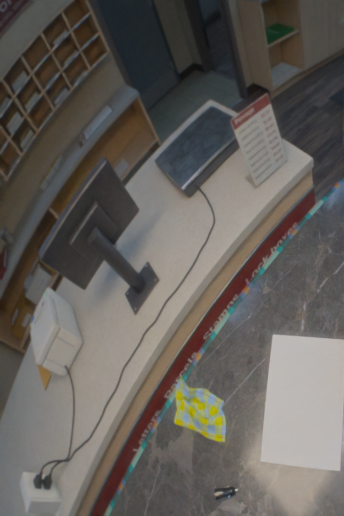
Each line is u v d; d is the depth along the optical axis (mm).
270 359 727
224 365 745
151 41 1769
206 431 687
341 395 708
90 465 562
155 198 767
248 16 1517
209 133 759
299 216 935
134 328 655
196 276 689
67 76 754
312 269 814
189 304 687
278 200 778
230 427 707
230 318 777
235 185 765
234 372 741
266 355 753
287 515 660
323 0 1713
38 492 442
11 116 502
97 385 614
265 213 763
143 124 1466
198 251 708
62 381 613
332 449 678
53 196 947
